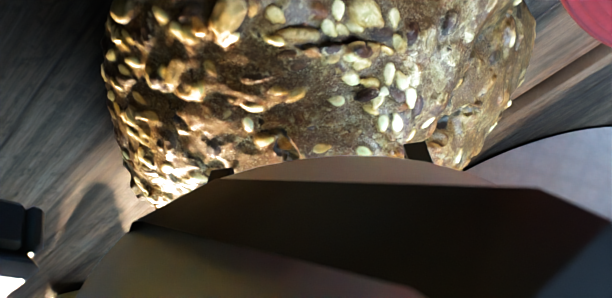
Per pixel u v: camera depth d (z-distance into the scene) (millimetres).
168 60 110
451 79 123
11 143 160
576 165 208
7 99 145
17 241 83
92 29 132
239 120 118
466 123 140
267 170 74
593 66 184
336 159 75
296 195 53
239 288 52
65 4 124
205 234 52
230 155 124
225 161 126
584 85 193
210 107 115
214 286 54
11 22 125
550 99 196
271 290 51
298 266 54
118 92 124
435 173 71
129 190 193
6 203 84
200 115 117
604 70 188
